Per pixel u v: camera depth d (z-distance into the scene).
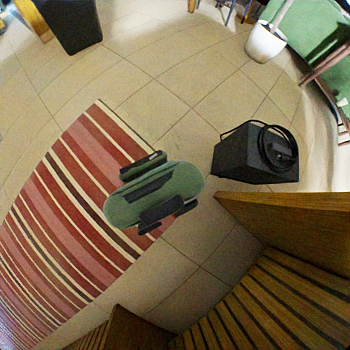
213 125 0.726
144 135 0.669
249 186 0.699
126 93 0.694
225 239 0.639
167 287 0.562
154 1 0.931
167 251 0.596
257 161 0.392
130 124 0.666
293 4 0.507
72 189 0.576
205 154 0.693
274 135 0.421
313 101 0.969
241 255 0.634
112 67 0.713
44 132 0.598
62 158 0.590
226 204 0.585
